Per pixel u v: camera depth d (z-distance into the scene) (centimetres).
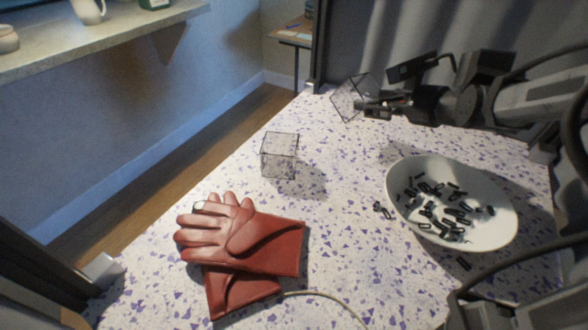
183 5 120.4
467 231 48.3
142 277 43.4
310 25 161.4
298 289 42.0
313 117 76.2
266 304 40.4
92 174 141.1
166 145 176.4
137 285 42.4
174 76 163.8
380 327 38.2
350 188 57.1
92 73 123.5
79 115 125.2
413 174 56.9
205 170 169.3
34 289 32.1
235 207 50.7
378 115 48.8
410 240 48.2
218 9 174.8
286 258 43.5
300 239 46.6
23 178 115.0
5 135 104.6
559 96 21.6
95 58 122.4
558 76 22.1
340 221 51.1
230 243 43.6
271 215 49.1
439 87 44.0
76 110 123.3
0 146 104.5
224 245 44.1
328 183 58.1
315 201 54.5
